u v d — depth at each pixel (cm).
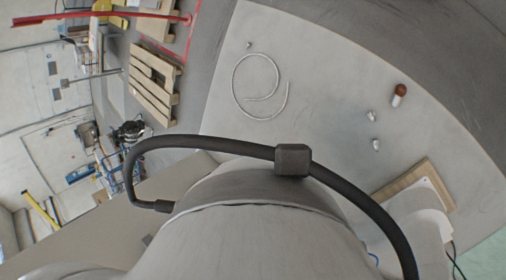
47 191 441.2
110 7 225.4
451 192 22.2
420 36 65.2
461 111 62.0
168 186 42.2
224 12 126.1
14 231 231.7
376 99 27.6
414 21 63.9
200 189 5.3
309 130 36.9
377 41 81.3
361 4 77.4
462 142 19.3
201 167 51.9
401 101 25.1
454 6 44.1
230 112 46.8
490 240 14.9
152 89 193.5
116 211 30.7
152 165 307.8
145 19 162.5
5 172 235.8
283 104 37.7
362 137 31.2
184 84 179.4
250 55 38.1
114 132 210.7
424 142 24.3
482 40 39.8
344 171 35.4
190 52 159.9
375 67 25.9
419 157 25.6
